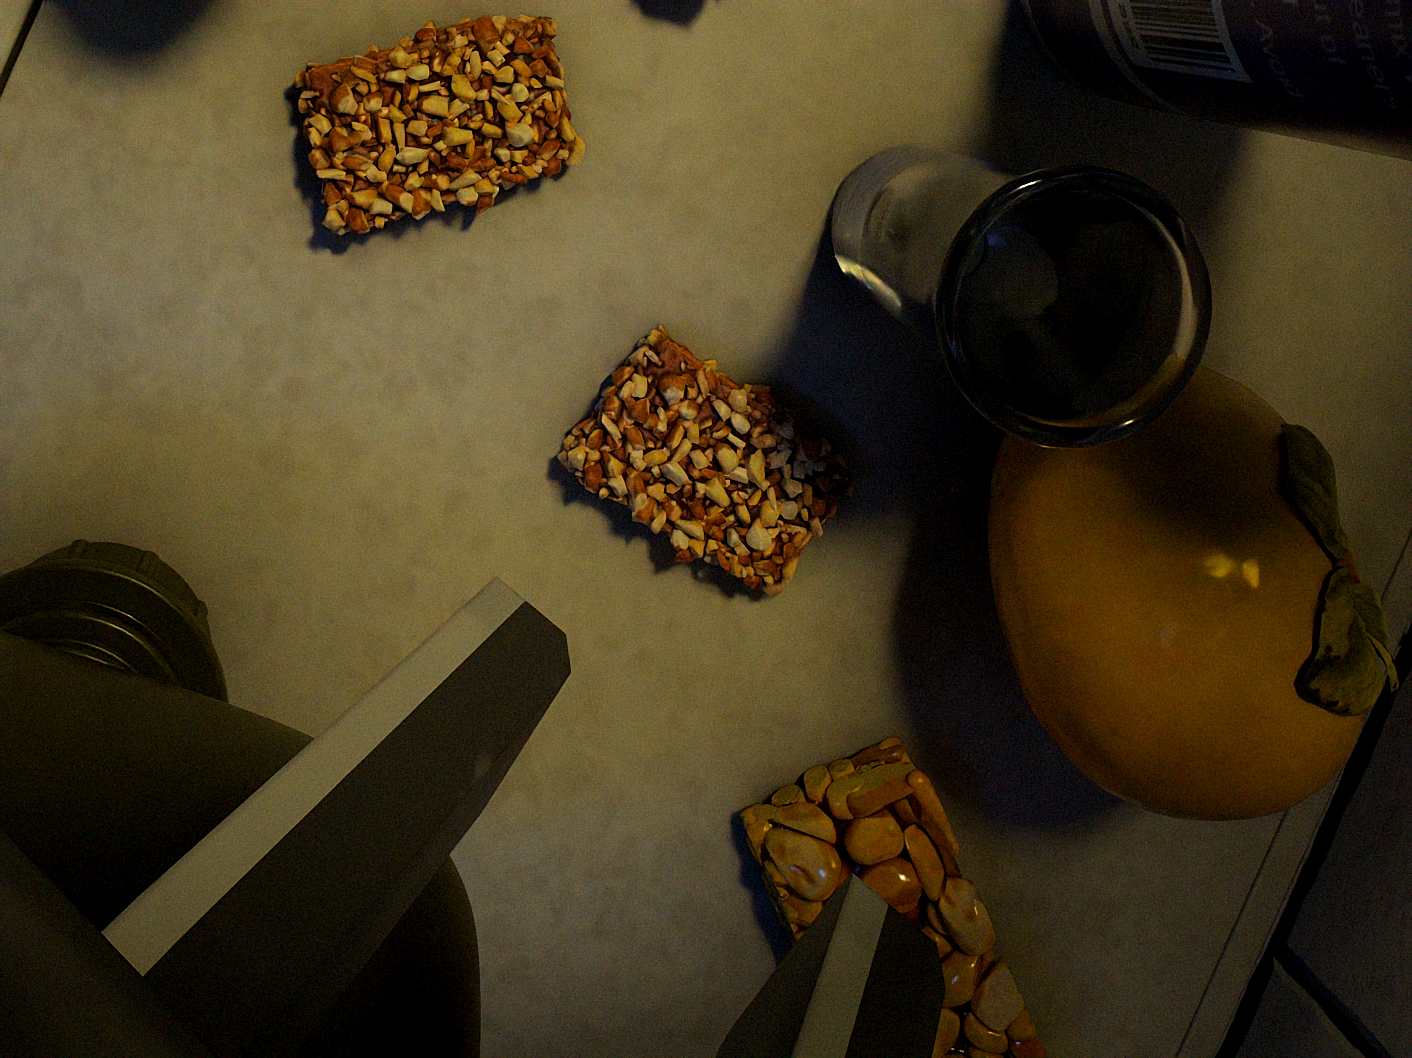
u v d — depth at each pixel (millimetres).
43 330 315
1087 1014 335
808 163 325
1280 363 333
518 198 321
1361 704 260
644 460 312
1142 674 263
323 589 321
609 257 322
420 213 305
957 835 332
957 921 312
